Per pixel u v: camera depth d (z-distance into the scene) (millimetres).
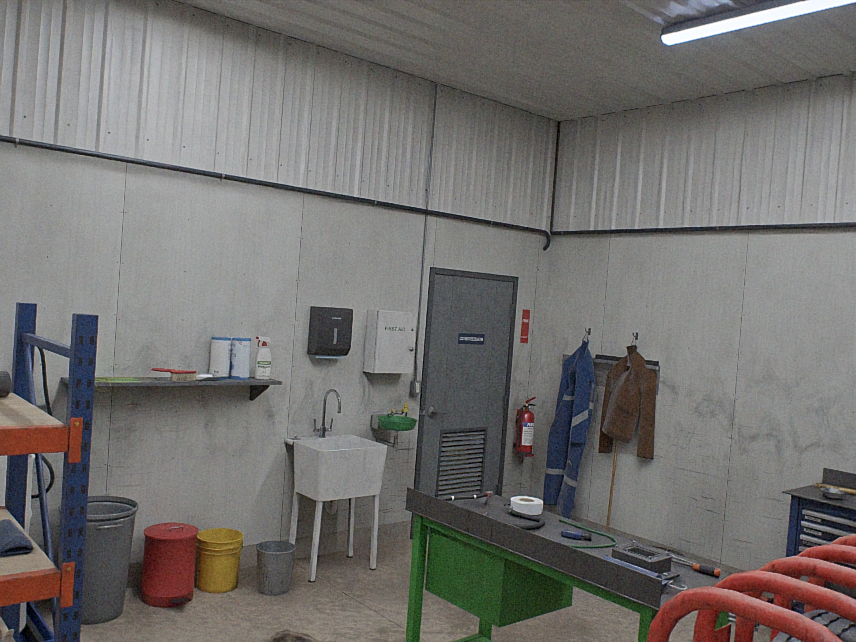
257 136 5115
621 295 6383
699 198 5890
